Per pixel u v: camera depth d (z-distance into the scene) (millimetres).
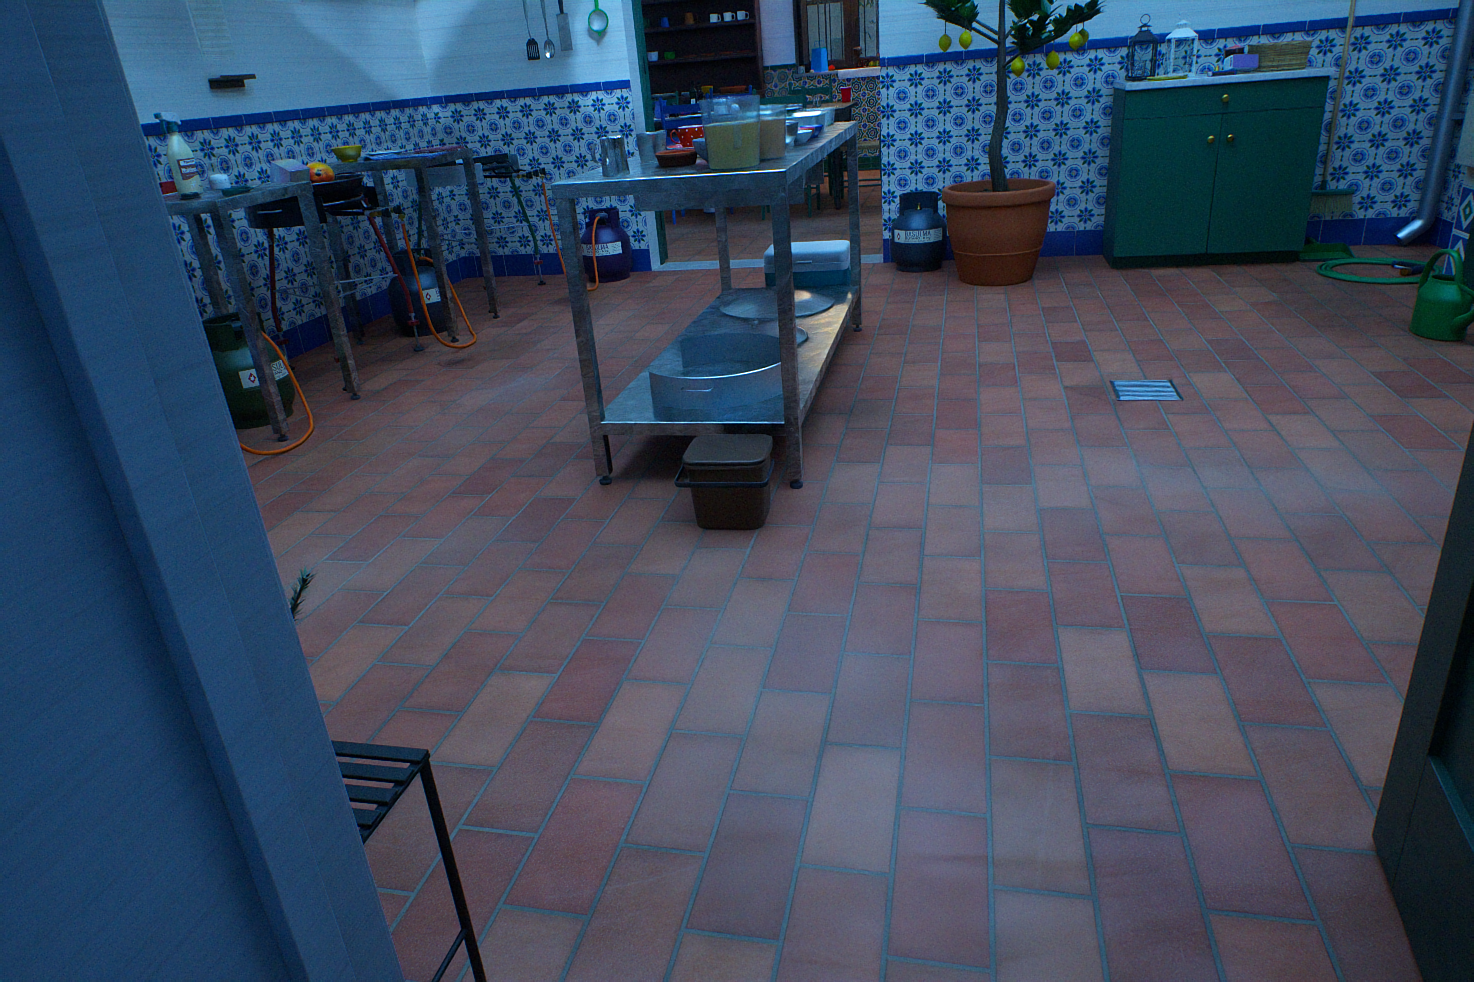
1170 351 3533
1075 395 3182
